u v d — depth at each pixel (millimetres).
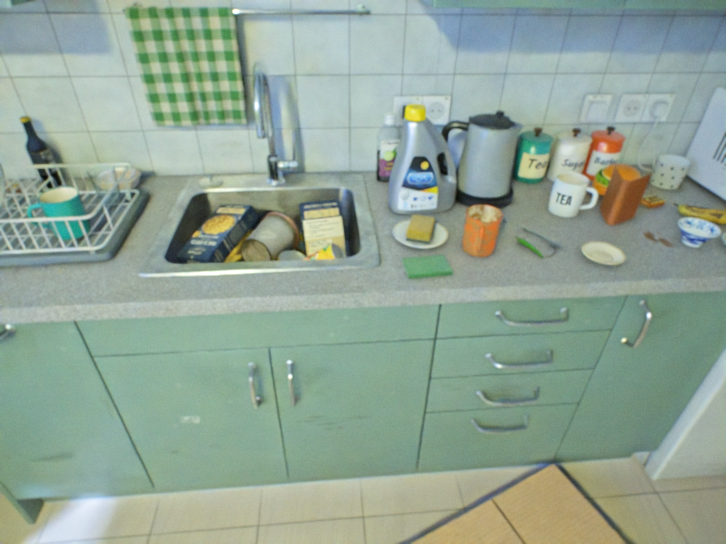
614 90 1378
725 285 1039
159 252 1067
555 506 1410
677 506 1519
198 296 943
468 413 1303
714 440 1428
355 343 1102
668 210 1275
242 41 1215
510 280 1003
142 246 1091
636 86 1377
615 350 1199
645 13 1261
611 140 1342
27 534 1420
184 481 1377
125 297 937
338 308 1032
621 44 1303
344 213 1399
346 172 1450
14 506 1377
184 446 1278
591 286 1005
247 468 1366
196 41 1152
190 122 1264
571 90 1367
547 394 1283
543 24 1254
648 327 1158
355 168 1452
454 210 1257
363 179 1401
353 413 1257
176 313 949
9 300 925
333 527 1450
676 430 1426
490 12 1226
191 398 1164
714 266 1057
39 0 1124
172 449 1281
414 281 995
